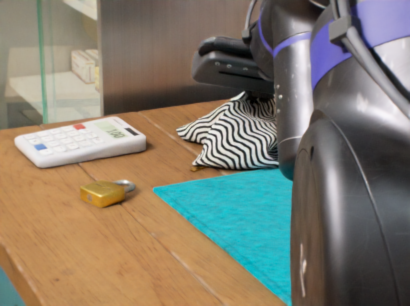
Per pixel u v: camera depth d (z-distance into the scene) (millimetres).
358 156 460
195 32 1539
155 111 1475
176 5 1510
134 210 1118
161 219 1094
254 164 1225
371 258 435
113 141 1288
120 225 1079
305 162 505
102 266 984
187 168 1246
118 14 1474
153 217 1099
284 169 1015
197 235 1054
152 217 1099
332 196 448
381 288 434
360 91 494
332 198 448
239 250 1006
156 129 1394
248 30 1178
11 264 1008
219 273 969
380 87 461
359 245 436
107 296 924
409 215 441
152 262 992
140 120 1434
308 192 494
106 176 1219
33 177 1216
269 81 1214
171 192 1159
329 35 507
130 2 1476
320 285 455
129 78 1514
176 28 1523
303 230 515
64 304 909
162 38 1517
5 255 1028
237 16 1563
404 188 447
